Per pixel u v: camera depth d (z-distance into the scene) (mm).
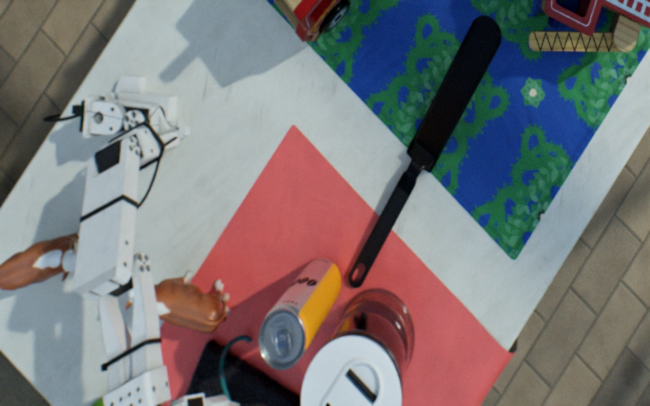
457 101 770
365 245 799
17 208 814
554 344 1535
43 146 817
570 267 1541
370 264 799
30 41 1562
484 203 812
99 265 607
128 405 585
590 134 814
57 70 1559
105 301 627
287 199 813
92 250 619
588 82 816
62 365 808
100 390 807
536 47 763
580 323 1537
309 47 820
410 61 818
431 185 814
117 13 1563
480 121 815
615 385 1532
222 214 813
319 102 817
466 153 814
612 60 817
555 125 815
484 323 808
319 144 816
